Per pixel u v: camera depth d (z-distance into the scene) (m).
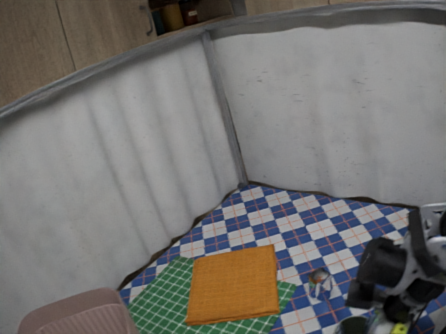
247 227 1.125
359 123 0.993
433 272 0.376
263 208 1.199
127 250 1.017
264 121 1.183
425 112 0.834
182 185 1.176
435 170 0.886
